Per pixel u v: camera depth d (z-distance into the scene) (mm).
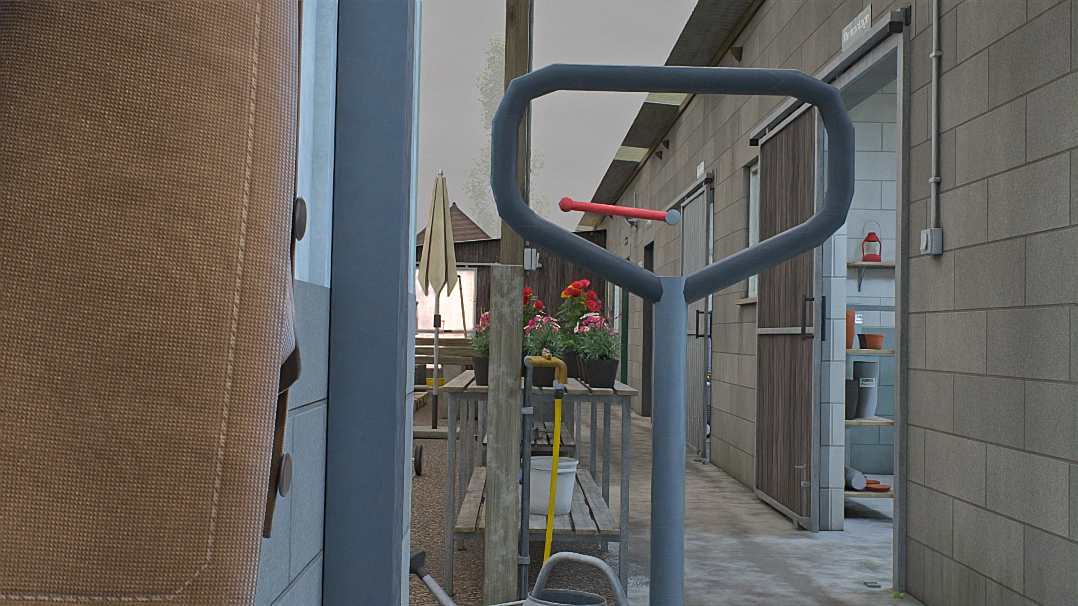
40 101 303
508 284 3231
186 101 315
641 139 11925
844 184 1070
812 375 5141
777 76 1073
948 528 3668
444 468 7475
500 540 3204
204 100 318
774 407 5944
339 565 1501
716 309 8055
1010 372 3231
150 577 302
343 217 1518
